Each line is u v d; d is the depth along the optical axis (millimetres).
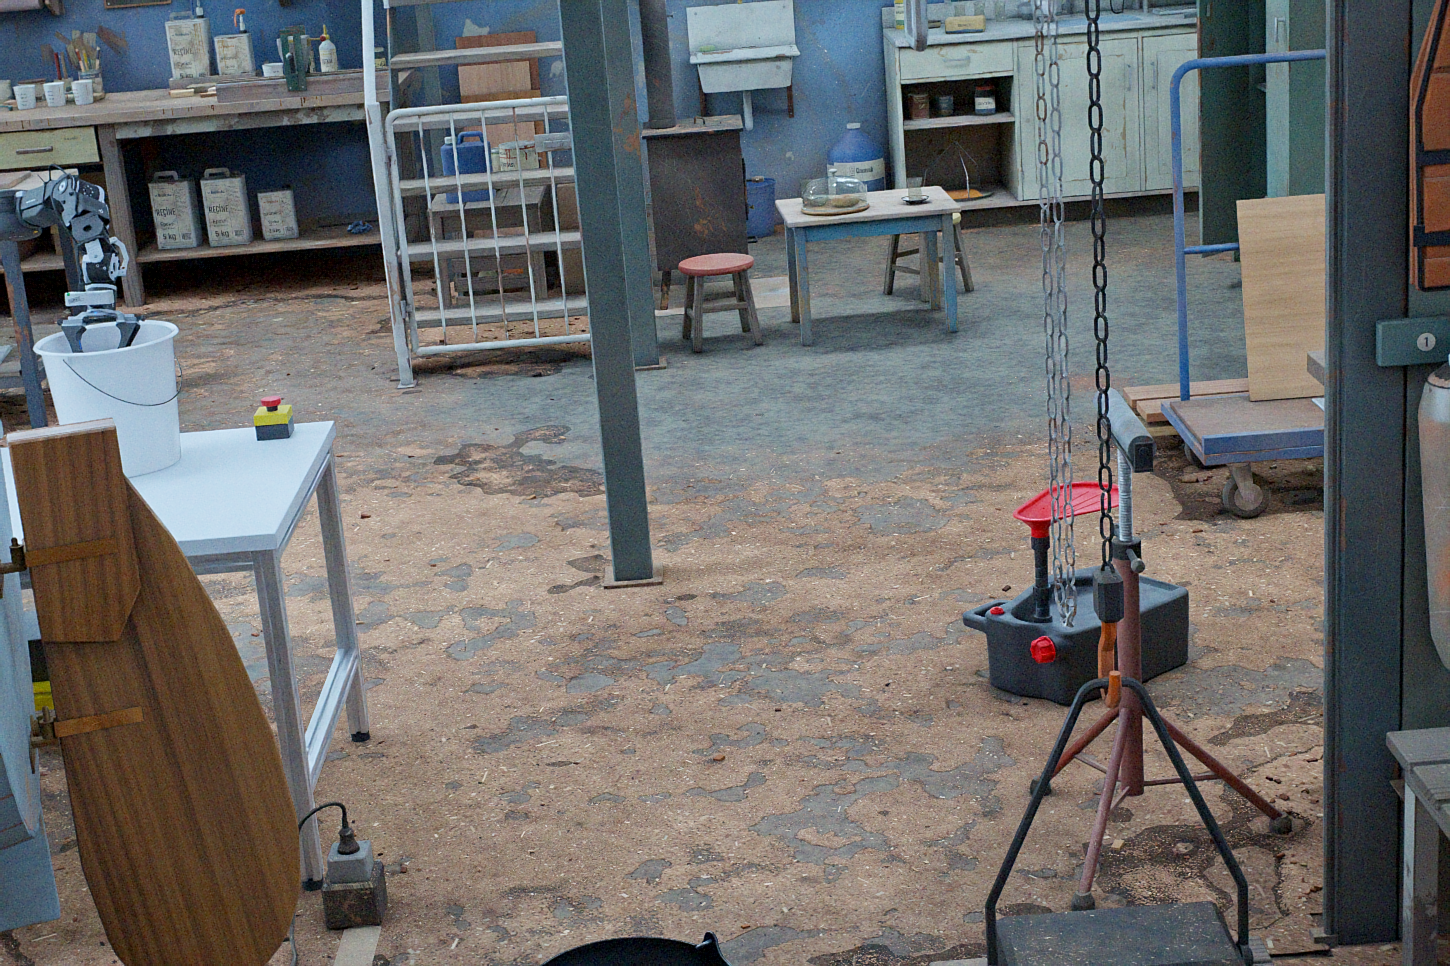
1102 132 9576
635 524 5579
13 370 7440
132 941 3446
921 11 2727
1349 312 3319
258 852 3482
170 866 3437
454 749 4708
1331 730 3521
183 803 3418
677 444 6824
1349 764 3538
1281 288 6015
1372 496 3405
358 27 9907
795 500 6190
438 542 6074
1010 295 8441
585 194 5330
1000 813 4217
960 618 5217
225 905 3485
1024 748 4491
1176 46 9478
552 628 5363
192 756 3404
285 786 3470
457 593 5660
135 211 10128
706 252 8582
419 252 7921
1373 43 3201
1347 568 3439
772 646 5138
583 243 5365
